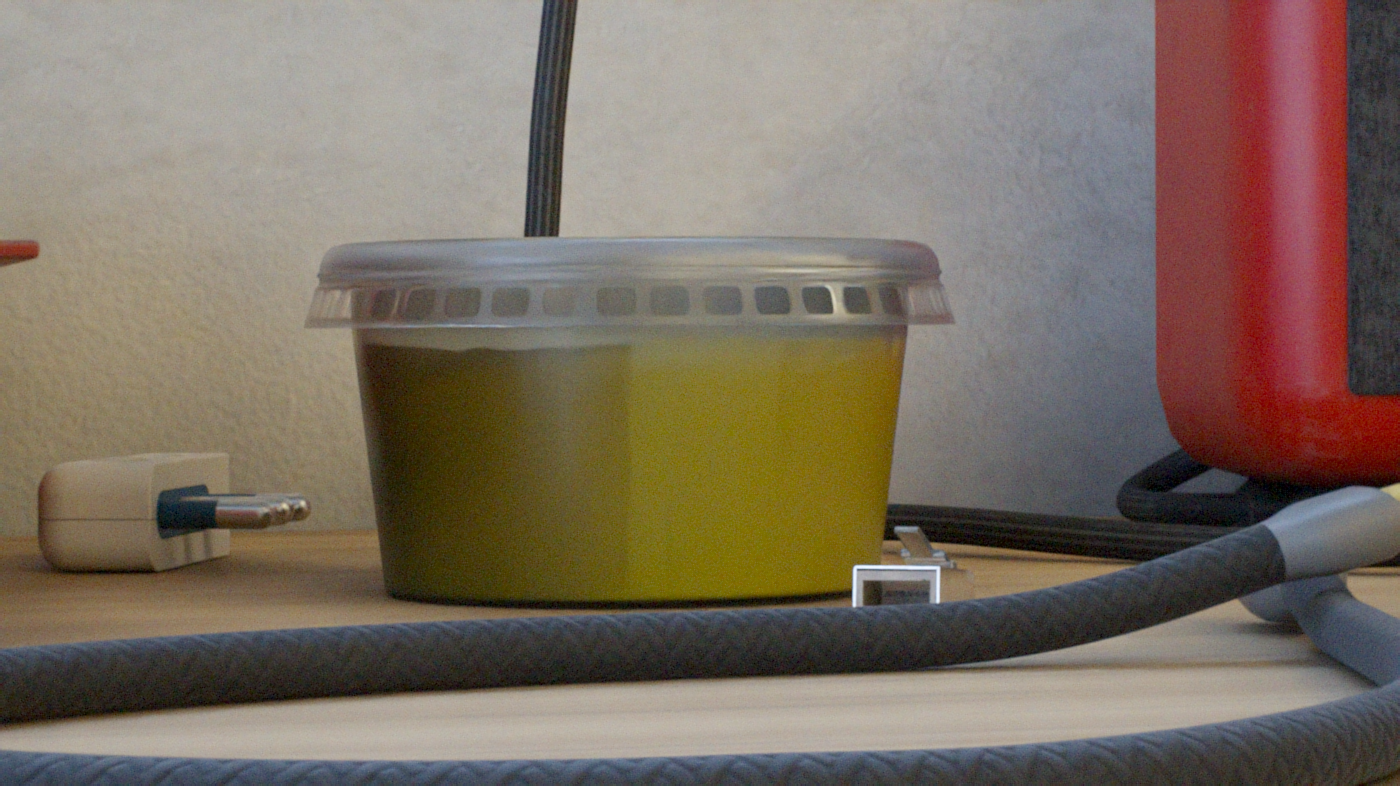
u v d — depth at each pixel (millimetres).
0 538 747
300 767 277
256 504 632
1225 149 706
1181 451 797
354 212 784
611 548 540
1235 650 467
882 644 437
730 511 542
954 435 818
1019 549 658
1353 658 421
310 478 782
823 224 810
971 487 820
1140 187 828
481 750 359
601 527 539
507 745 364
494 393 541
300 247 781
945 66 816
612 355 536
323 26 781
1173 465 796
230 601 564
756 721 385
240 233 778
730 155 804
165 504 634
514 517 542
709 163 803
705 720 386
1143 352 829
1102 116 826
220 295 777
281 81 779
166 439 775
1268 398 697
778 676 435
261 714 395
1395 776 334
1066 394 825
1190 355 729
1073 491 826
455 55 788
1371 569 624
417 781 275
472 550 547
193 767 279
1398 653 388
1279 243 694
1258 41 696
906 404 815
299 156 780
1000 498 821
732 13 804
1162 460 798
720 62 803
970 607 441
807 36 808
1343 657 430
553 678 425
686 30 801
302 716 393
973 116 818
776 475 544
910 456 816
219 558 675
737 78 804
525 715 392
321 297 782
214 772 278
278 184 779
